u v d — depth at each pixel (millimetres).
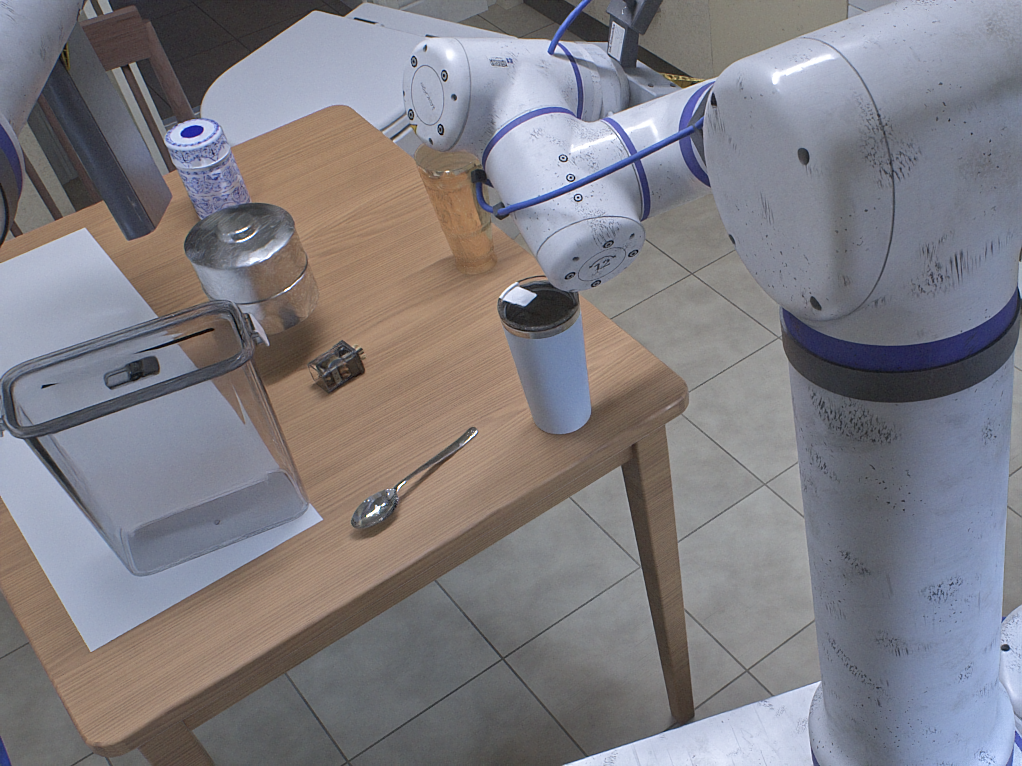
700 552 2244
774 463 2383
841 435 680
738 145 592
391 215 1713
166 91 1976
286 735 2024
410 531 1322
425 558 1303
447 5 3577
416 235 1679
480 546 1416
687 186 1132
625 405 1437
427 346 1523
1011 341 660
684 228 2902
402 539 1315
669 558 1681
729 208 633
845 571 758
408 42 2484
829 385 658
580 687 2061
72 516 1358
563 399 1364
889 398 646
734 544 2252
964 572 748
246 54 3556
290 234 1419
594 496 2347
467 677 2085
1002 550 779
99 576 1299
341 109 1907
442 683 2079
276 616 1254
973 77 562
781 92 544
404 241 1671
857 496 706
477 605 2186
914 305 608
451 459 1391
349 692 2075
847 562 750
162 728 1192
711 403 2503
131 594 1281
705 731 1314
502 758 1978
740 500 2323
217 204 1697
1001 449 710
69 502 1373
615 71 1195
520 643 2126
